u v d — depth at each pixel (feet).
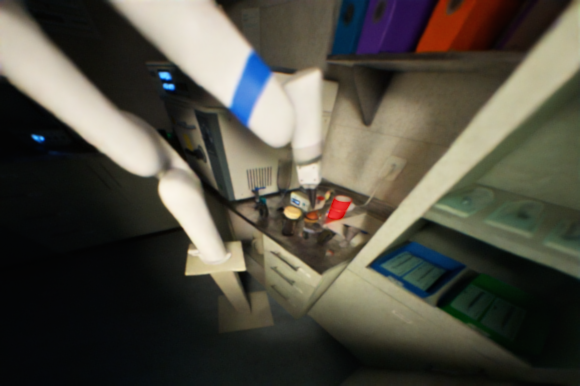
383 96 1.766
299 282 2.479
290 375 3.474
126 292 4.527
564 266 0.865
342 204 2.152
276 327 4.149
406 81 1.601
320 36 1.847
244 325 4.085
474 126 0.758
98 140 0.831
